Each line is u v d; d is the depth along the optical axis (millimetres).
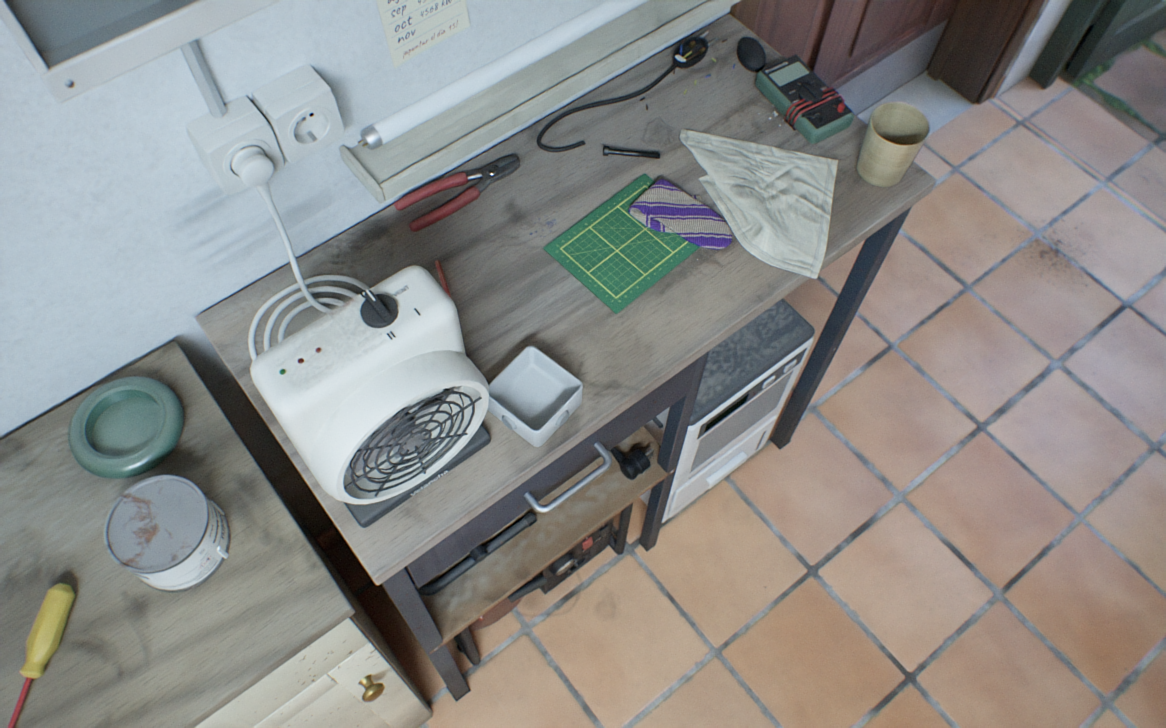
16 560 972
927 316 2126
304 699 1097
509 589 1388
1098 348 2084
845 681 1731
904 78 2431
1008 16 2217
